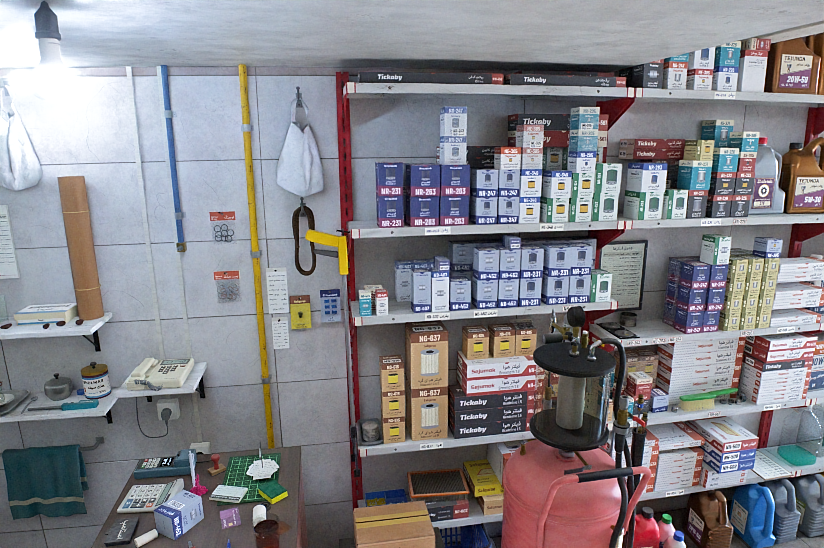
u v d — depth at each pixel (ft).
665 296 7.339
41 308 6.004
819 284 7.451
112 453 6.749
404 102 6.359
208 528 4.967
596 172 6.173
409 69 6.280
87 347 6.389
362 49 5.075
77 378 6.453
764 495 7.558
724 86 6.222
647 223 6.445
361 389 7.129
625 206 6.674
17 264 6.008
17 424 6.453
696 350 7.347
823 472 8.140
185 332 6.527
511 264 6.258
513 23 4.026
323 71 6.123
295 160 6.066
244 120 5.979
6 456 6.274
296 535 4.885
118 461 6.788
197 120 6.015
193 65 5.834
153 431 6.775
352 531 7.624
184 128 6.011
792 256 7.725
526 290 6.393
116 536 4.773
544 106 6.661
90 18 3.622
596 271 6.662
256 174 6.265
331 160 6.375
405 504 6.037
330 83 6.168
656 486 7.473
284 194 6.374
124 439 6.734
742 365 7.679
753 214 6.889
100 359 6.449
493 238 6.951
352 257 6.603
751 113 7.168
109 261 6.205
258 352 6.770
